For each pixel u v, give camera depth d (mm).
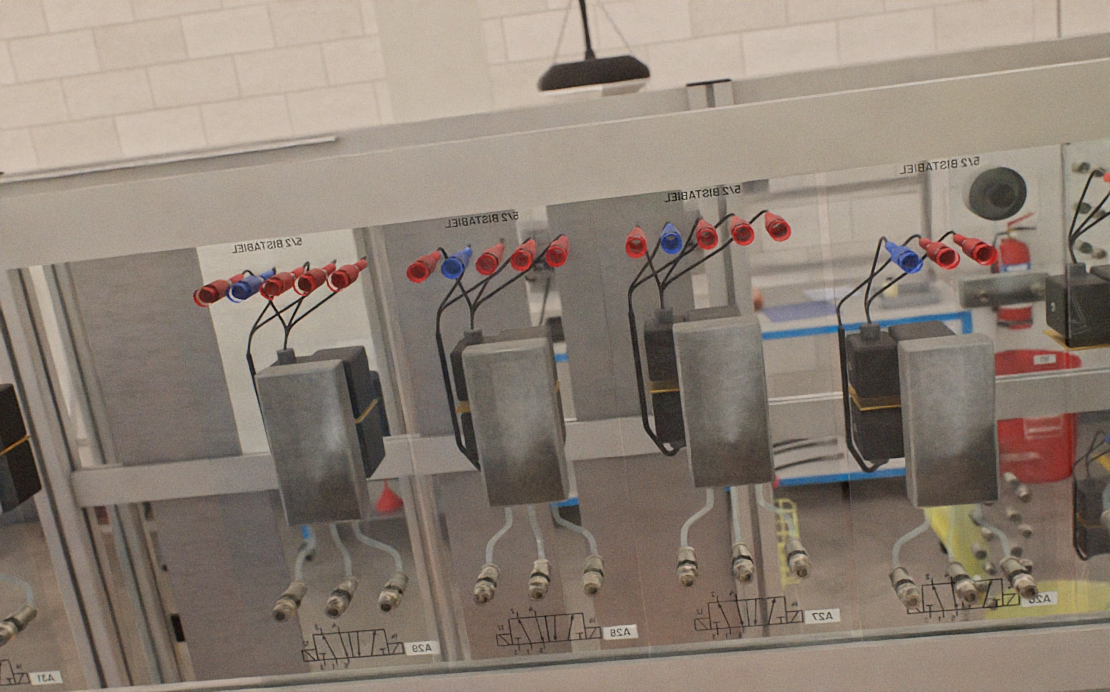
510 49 4928
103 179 1106
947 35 4784
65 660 4181
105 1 4995
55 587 4871
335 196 607
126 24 5016
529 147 593
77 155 5194
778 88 1037
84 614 1237
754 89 1039
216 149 1090
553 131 589
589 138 589
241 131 5110
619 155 590
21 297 1146
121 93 5101
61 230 623
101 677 1256
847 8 4783
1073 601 2579
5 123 5177
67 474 1192
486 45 4930
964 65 1020
